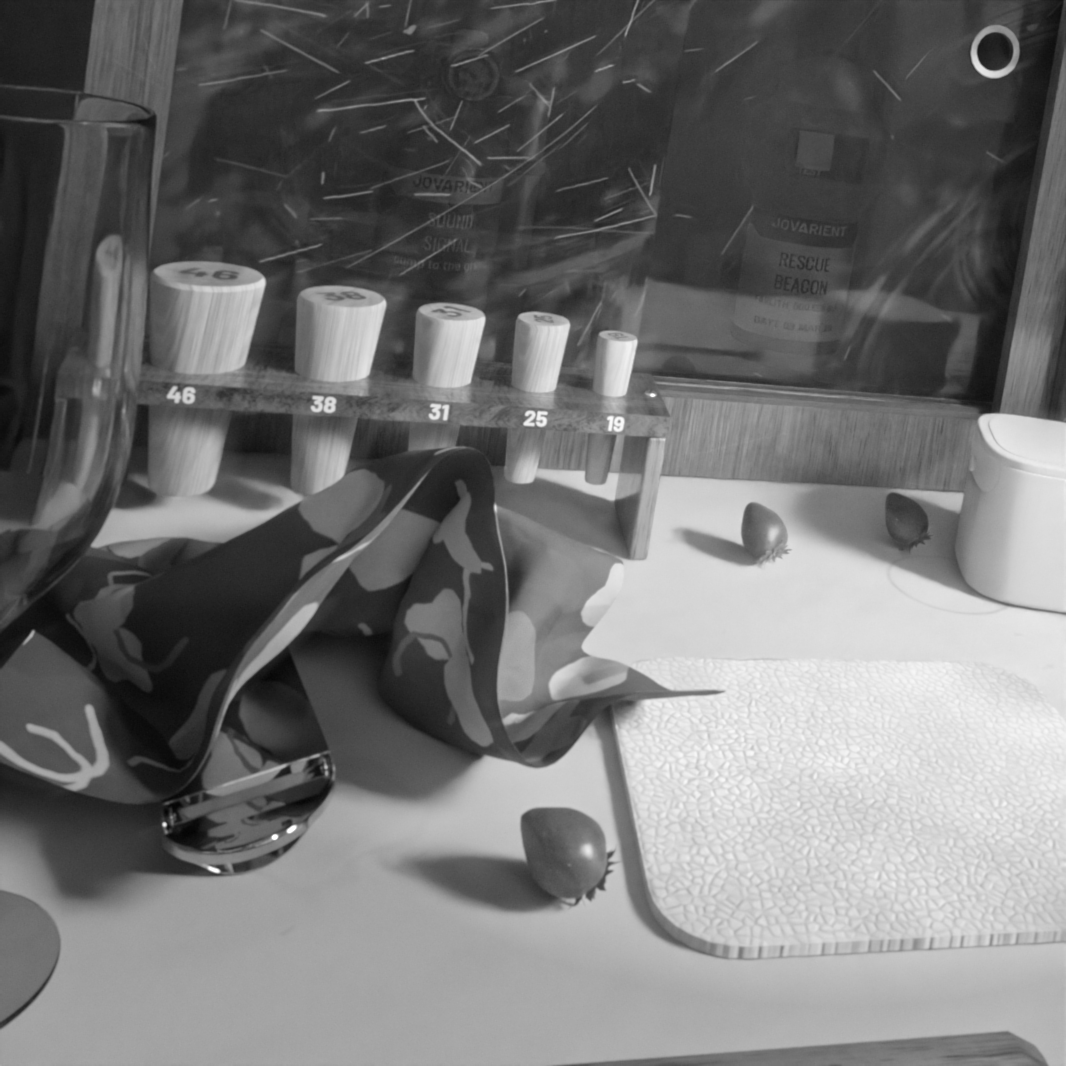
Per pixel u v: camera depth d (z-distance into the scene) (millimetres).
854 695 512
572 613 505
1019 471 622
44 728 338
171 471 564
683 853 402
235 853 340
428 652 438
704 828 415
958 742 491
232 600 395
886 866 411
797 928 377
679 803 426
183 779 345
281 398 556
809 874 402
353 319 575
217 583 395
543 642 492
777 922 378
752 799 435
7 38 945
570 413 592
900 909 393
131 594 396
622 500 644
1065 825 449
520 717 463
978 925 391
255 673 418
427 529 440
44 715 341
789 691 507
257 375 569
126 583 417
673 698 488
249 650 353
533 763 410
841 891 396
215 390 549
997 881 413
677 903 379
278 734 386
